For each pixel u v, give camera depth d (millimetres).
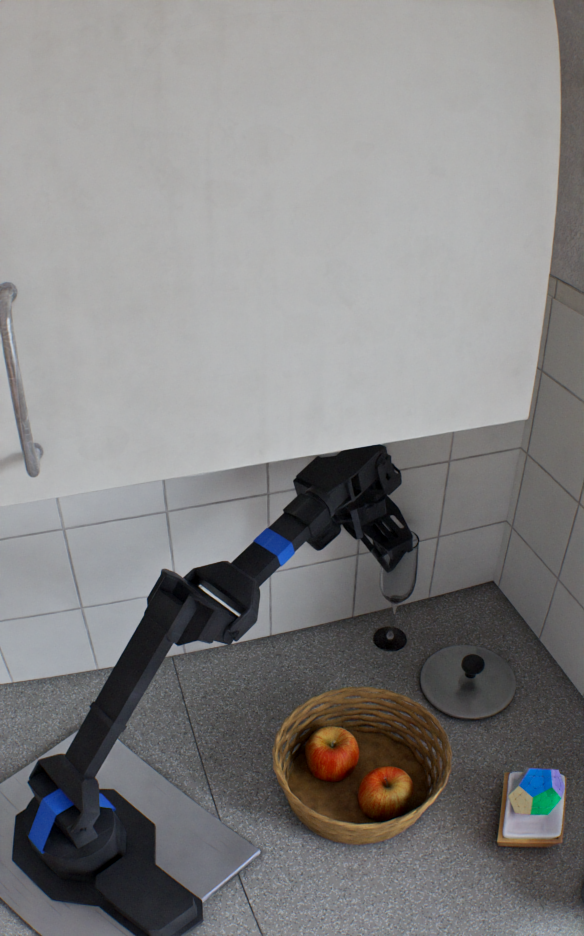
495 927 697
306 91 453
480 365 618
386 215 521
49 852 726
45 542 973
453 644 1174
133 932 693
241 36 419
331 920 742
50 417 522
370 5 427
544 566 1135
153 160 449
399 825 818
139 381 530
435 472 1126
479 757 968
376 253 535
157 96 426
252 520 1063
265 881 800
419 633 1199
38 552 978
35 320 481
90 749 743
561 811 814
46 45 380
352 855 835
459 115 492
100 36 390
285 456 604
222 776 952
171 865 806
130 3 381
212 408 561
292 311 539
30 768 928
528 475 1147
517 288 589
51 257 462
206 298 513
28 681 1092
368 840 833
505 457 1158
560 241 963
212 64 425
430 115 487
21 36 369
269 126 460
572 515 1040
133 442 554
